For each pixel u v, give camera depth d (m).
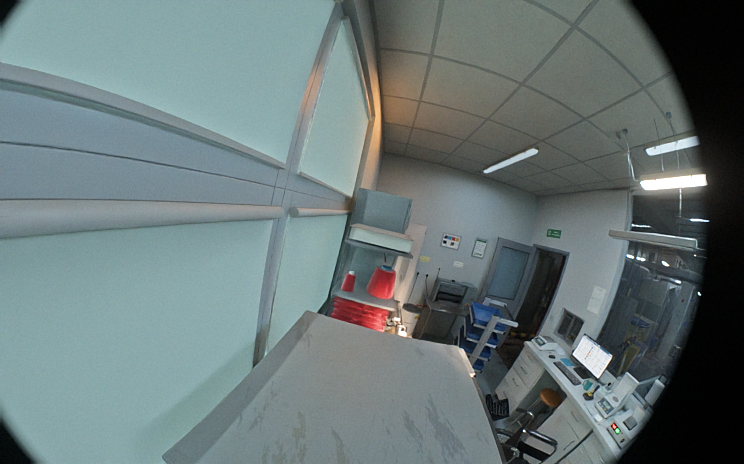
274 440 0.209
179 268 0.265
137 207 0.169
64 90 0.062
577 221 1.554
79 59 0.061
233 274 0.404
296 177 0.609
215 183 0.317
